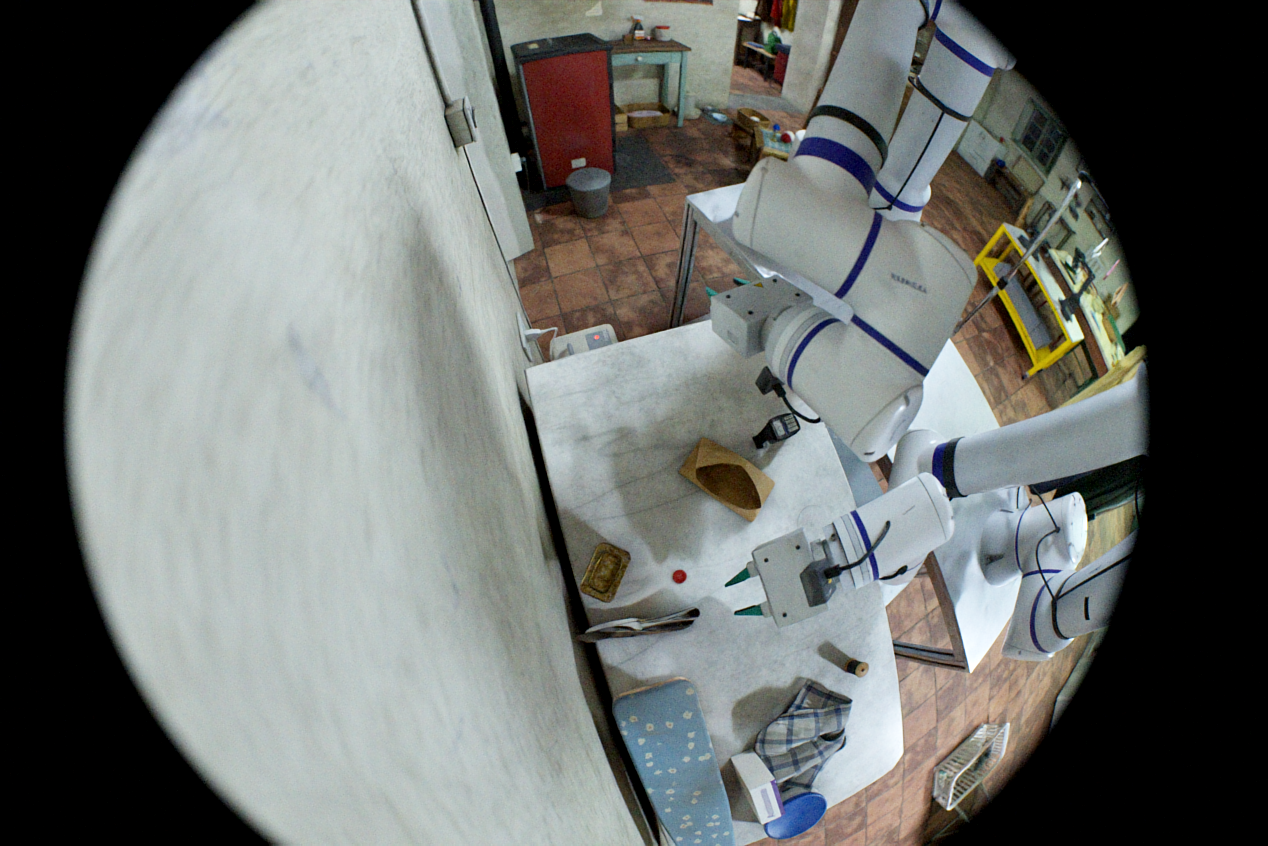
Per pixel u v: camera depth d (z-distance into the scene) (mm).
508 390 599
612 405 651
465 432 326
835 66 220
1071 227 1458
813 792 329
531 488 553
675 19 1757
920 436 465
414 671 128
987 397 1523
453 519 243
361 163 187
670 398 650
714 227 897
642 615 525
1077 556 241
